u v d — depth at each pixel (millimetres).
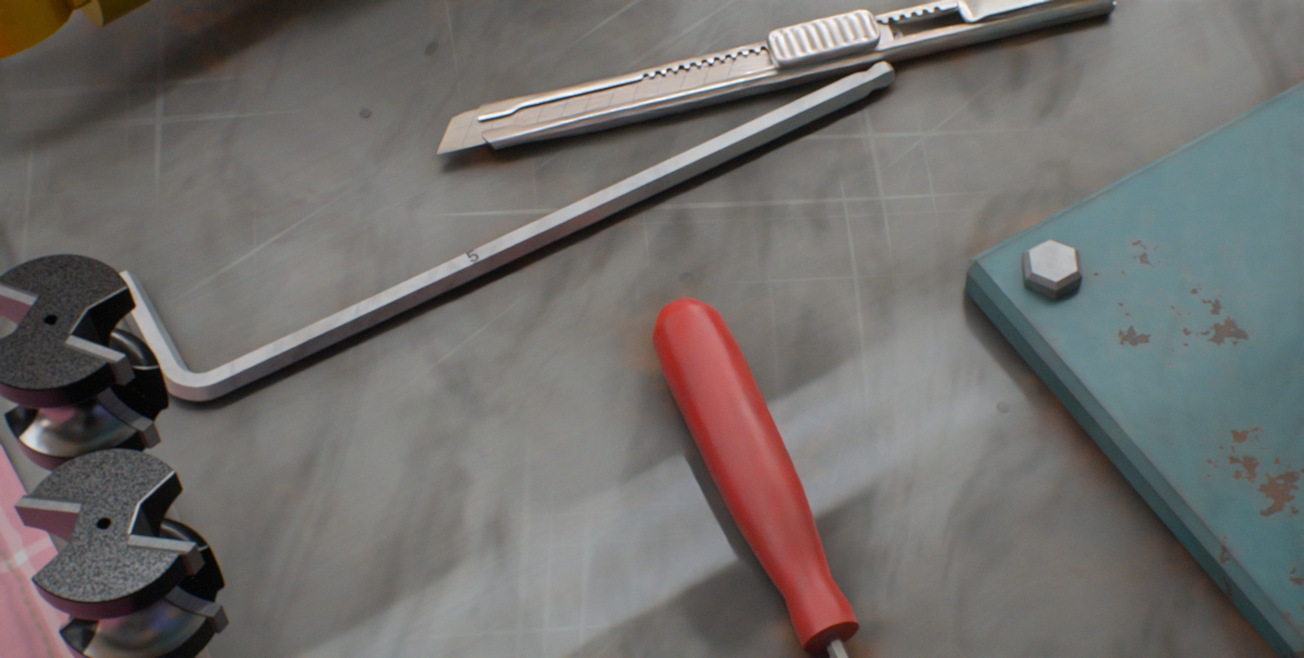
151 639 352
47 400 358
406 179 463
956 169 460
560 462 425
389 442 428
